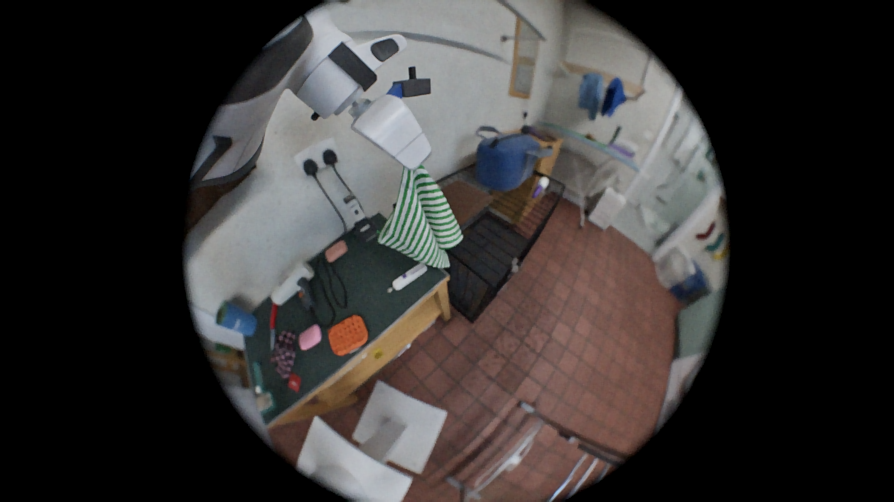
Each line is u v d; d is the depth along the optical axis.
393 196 0.723
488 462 0.406
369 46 0.076
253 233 0.291
